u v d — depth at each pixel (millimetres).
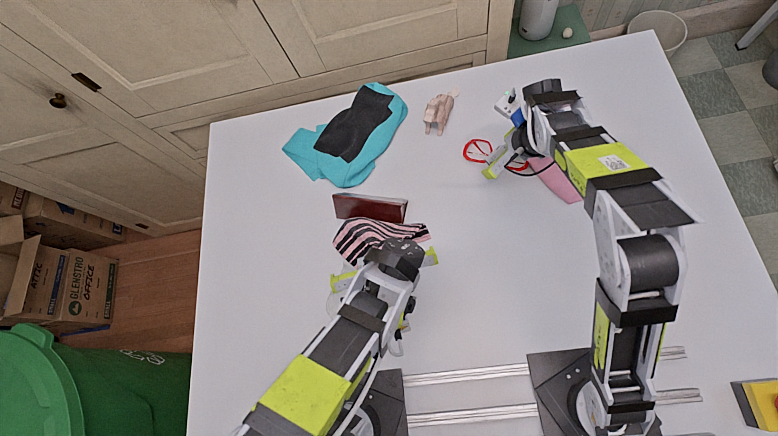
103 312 1824
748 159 1585
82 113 1069
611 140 493
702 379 672
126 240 2018
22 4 765
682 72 1769
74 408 867
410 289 518
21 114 1055
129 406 1024
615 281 405
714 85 1720
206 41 911
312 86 1086
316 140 990
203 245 950
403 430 707
